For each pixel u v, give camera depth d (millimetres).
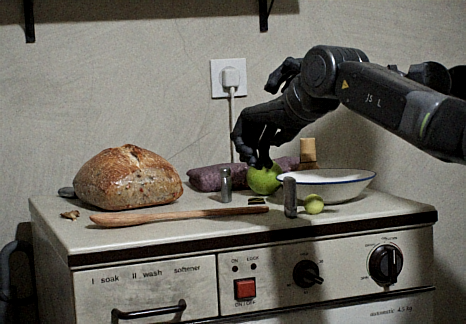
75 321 1250
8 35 1789
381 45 2058
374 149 2079
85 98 1852
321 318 1373
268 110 1201
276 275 1335
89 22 1838
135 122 1891
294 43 1988
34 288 1818
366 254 1380
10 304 1781
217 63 1925
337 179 1558
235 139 1262
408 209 1391
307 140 1621
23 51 1802
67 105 1841
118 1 1853
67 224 1415
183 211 1400
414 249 1407
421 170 2126
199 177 1673
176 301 1288
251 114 1227
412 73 1282
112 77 1865
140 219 1360
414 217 1392
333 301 1370
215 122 1948
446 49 2113
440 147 938
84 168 1572
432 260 1419
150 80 1892
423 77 1280
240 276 1316
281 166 1703
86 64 1845
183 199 1606
